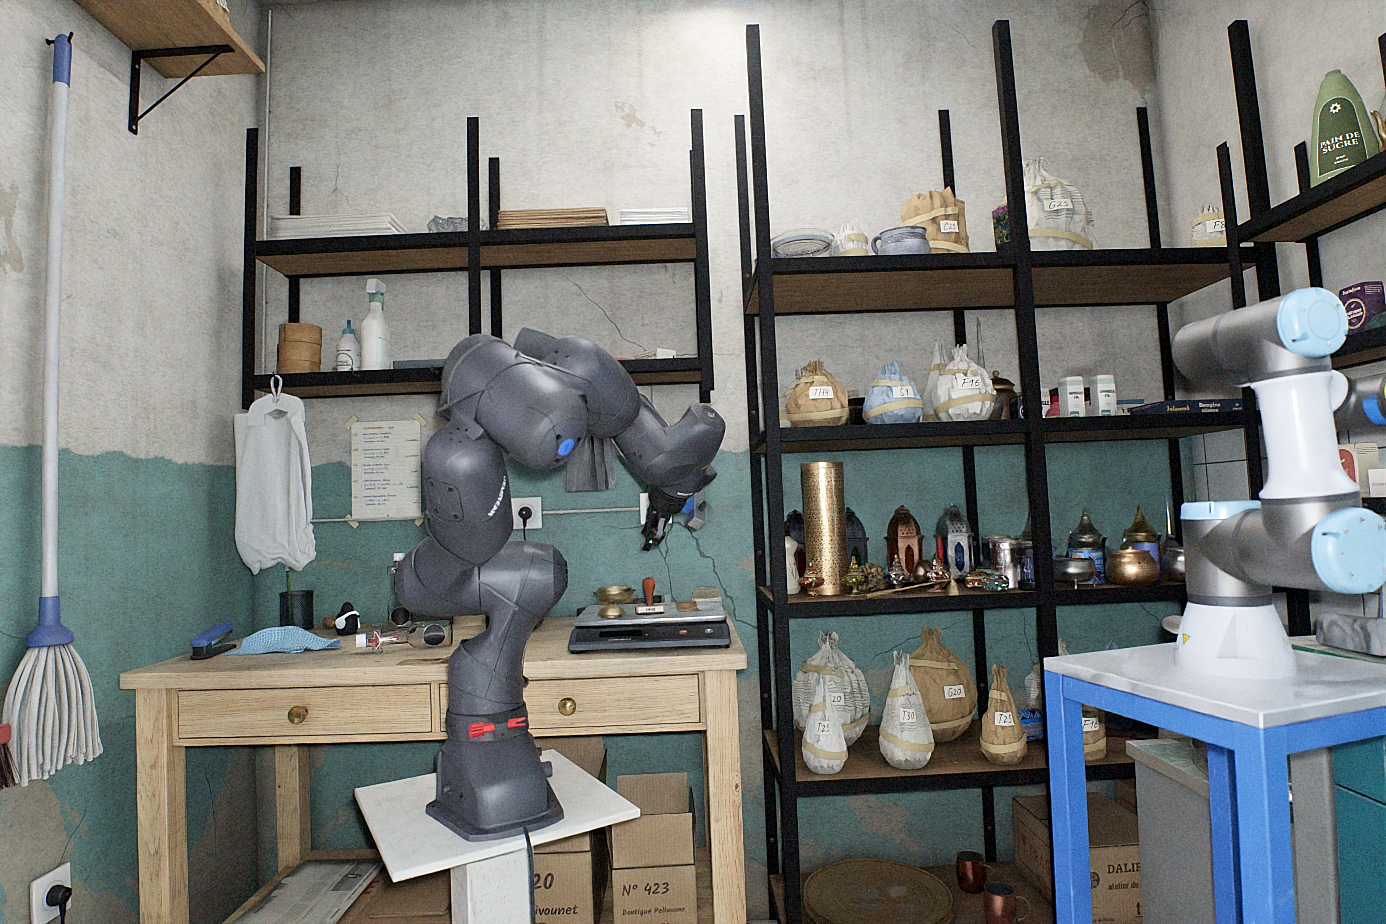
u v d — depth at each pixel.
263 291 2.039
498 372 0.915
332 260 1.925
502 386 0.906
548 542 2.005
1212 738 0.764
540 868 1.478
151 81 1.637
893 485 2.024
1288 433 0.783
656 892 1.487
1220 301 1.904
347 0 2.107
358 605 1.989
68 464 1.381
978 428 1.633
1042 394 1.940
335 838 1.946
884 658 1.991
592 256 1.986
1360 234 1.486
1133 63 2.116
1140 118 2.099
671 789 1.717
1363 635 0.963
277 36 2.099
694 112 1.862
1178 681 0.848
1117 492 2.028
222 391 1.885
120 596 1.501
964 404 1.695
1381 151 1.293
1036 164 1.896
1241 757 0.731
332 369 2.033
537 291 2.053
